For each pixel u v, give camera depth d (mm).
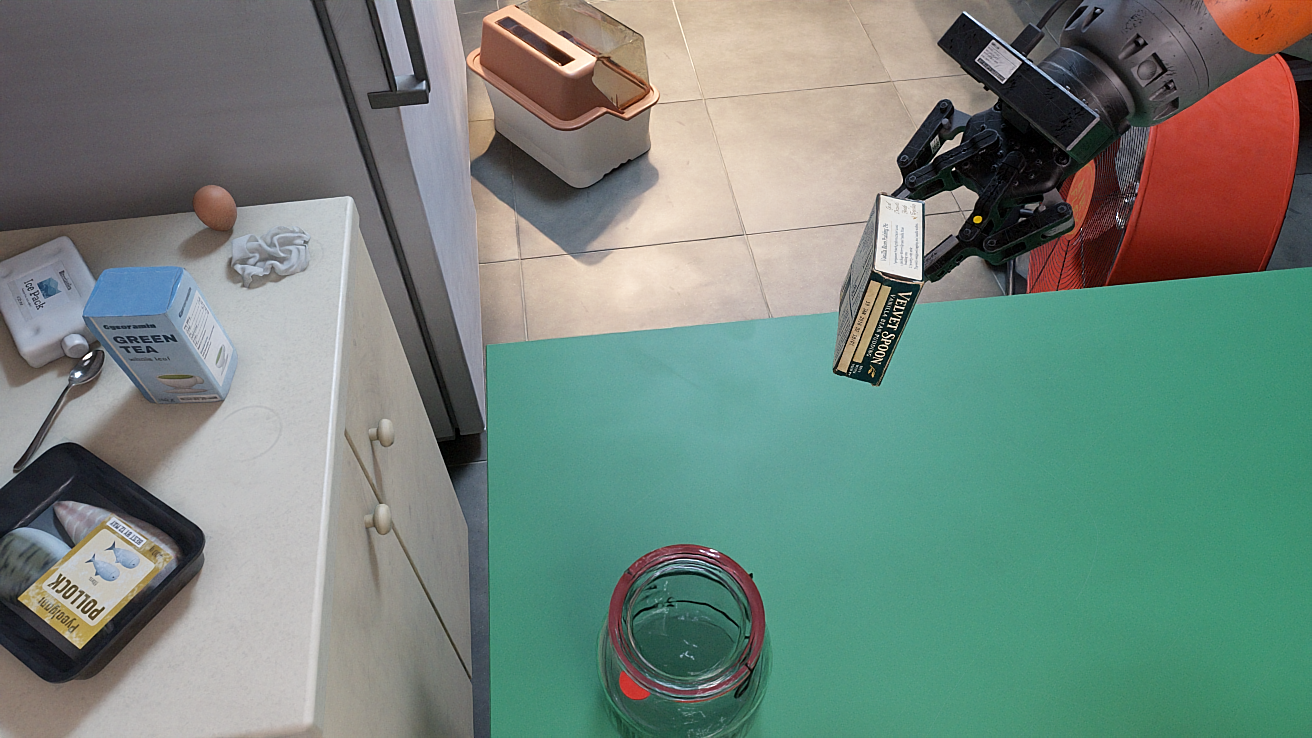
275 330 921
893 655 795
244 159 1263
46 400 868
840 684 779
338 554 827
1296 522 874
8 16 1055
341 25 1126
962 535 867
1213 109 1478
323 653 732
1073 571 843
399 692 1000
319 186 1319
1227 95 1487
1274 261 2276
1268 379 981
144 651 716
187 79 1153
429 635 1212
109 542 731
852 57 2831
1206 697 771
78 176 1244
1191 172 1465
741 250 2305
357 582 880
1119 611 819
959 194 2435
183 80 1153
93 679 702
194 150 1239
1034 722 759
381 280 1492
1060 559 851
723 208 2403
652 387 977
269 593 746
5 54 1091
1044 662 790
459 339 1646
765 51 2852
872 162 2517
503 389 976
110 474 771
